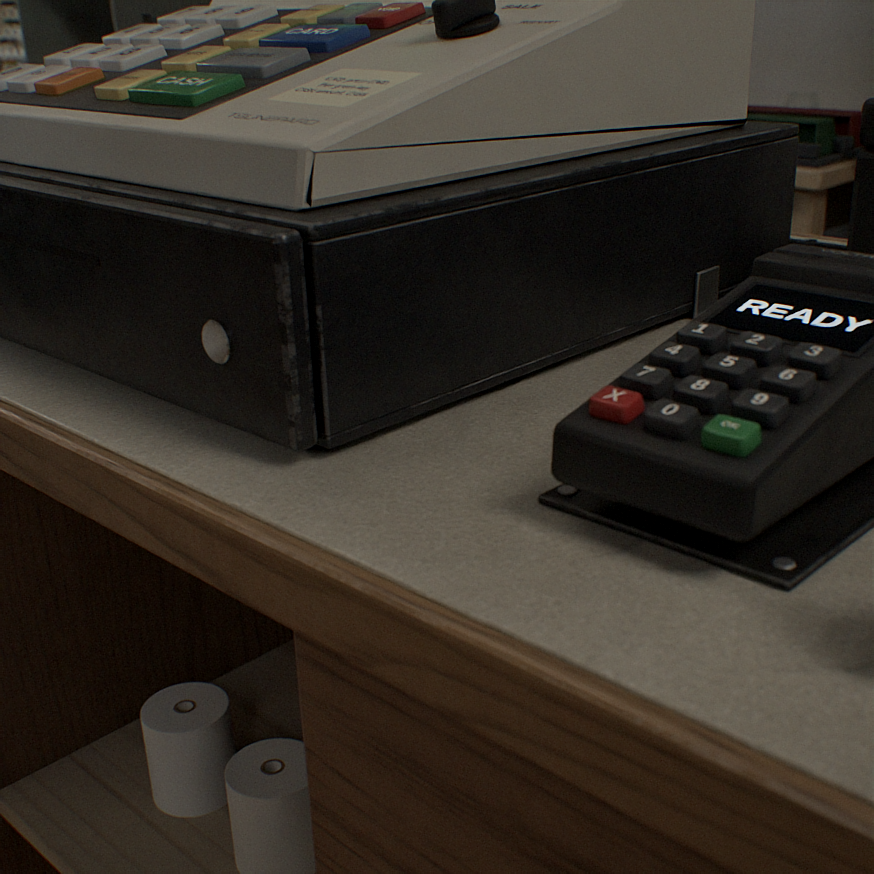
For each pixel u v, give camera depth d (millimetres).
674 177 629
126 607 957
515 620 365
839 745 301
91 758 945
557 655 346
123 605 954
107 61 672
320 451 503
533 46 549
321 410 484
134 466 492
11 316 634
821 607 367
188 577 998
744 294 478
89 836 857
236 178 498
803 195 2028
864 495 436
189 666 1024
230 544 440
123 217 519
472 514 439
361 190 491
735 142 667
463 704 366
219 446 512
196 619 1016
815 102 2549
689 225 653
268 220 470
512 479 469
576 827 367
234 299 476
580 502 437
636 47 607
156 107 567
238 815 788
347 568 400
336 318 473
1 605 871
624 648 348
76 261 562
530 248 553
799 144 1990
